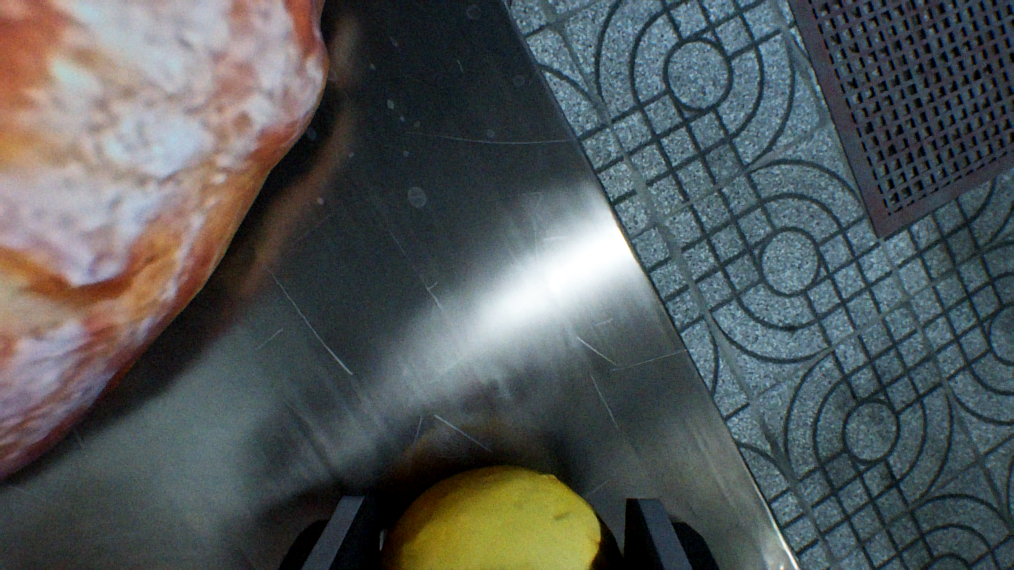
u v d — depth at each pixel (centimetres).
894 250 109.6
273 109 9.5
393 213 13.4
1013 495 118.2
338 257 13.2
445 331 13.8
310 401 13.3
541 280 14.2
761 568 15.8
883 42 105.9
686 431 15.2
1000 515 117.8
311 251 13.1
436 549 10.5
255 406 13.1
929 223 110.8
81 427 12.4
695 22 99.4
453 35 13.5
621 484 14.9
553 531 10.6
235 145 9.3
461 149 13.6
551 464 14.5
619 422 14.8
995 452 116.7
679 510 15.3
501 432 14.2
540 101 14.0
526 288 14.1
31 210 6.9
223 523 13.1
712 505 15.4
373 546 12.2
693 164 100.7
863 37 105.1
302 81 10.0
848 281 108.0
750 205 103.3
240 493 13.1
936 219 111.1
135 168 7.9
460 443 14.0
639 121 98.4
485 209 13.8
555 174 14.1
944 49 108.5
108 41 6.9
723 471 15.4
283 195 12.9
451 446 14.0
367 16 13.1
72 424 10.0
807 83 104.2
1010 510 118.3
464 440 14.0
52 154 6.8
